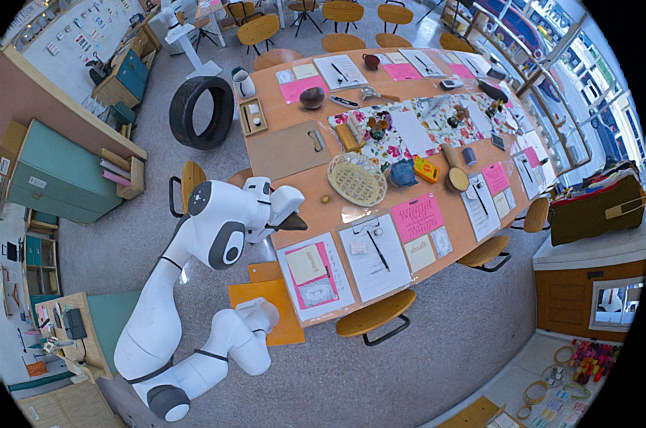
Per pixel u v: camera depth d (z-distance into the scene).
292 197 0.485
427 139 0.846
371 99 0.920
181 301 1.482
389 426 1.061
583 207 0.540
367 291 0.723
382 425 1.076
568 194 0.910
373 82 0.949
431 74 0.952
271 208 0.508
